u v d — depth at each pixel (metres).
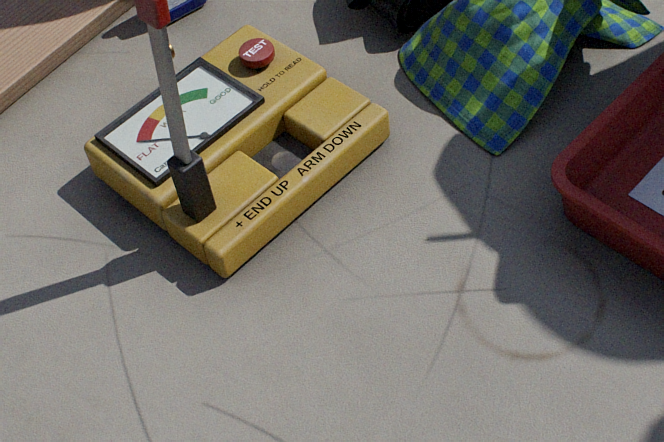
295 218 0.593
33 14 0.733
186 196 0.552
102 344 0.553
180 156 0.534
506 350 0.527
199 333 0.552
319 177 0.589
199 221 0.567
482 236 0.578
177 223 0.570
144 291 0.574
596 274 0.553
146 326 0.558
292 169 0.589
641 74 0.597
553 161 0.557
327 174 0.595
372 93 0.664
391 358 0.530
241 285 0.571
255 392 0.524
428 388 0.516
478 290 0.553
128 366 0.542
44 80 0.706
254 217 0.567
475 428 0.499
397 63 0.681
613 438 0.487
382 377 0.523
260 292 0.566
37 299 0.577
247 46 0.639
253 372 0.532
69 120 0.676
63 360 0.548
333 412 0.512
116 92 0.689
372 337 0.540
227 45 0.658
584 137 0.567
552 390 0.508
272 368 0.533
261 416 0.514
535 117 0.636
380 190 0.608
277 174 0.608
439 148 0.626
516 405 0.505
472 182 0.605
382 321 0.546
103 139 0.605
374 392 0.518
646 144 0.608
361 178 0.616
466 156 0.619
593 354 0.520
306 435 0.505
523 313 0.541
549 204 0.588
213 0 0.747
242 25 0.724
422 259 0.571
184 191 0.549
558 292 0.547
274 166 0.612
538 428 0.495
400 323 0.544
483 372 0.519
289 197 0.577
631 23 0.678
